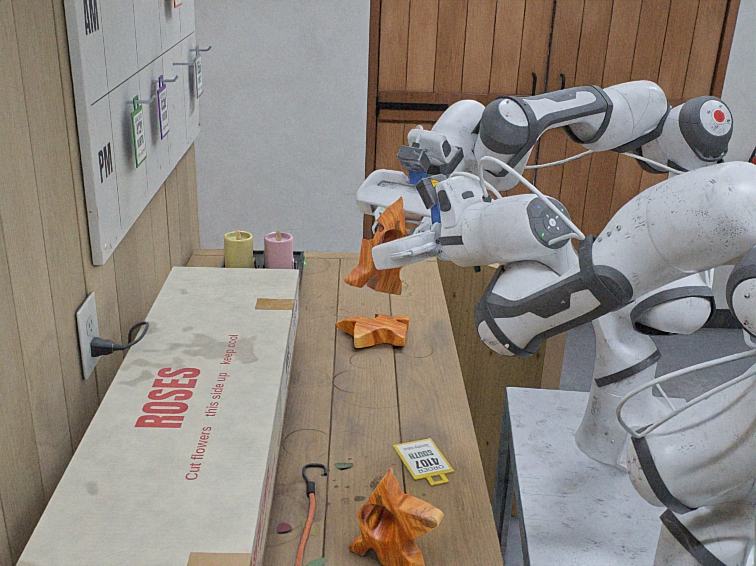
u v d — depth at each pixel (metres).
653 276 0.931
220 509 1.028
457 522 1.276
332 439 1.464
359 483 1.354
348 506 1.301
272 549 1.207
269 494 1.172
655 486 0.983
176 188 2.027
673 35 3.430
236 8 3.334
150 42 1.656
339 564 1.184
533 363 2.428
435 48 3.431
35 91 1.123
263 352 1.396
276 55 3.411
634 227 0.922
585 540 1.384
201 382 1.301
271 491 1.203
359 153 3.585
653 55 3.461
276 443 1.269
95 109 1.315
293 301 1.581
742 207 0.826
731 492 0.990
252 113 3.505
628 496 1.494
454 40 3.419
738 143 3.604
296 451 1.428
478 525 1.271
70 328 1.288
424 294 2.039
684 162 1.553
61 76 1.221
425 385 1.644
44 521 0.997
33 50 1.113
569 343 3.765
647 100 1.526
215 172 3.605
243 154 3.576
